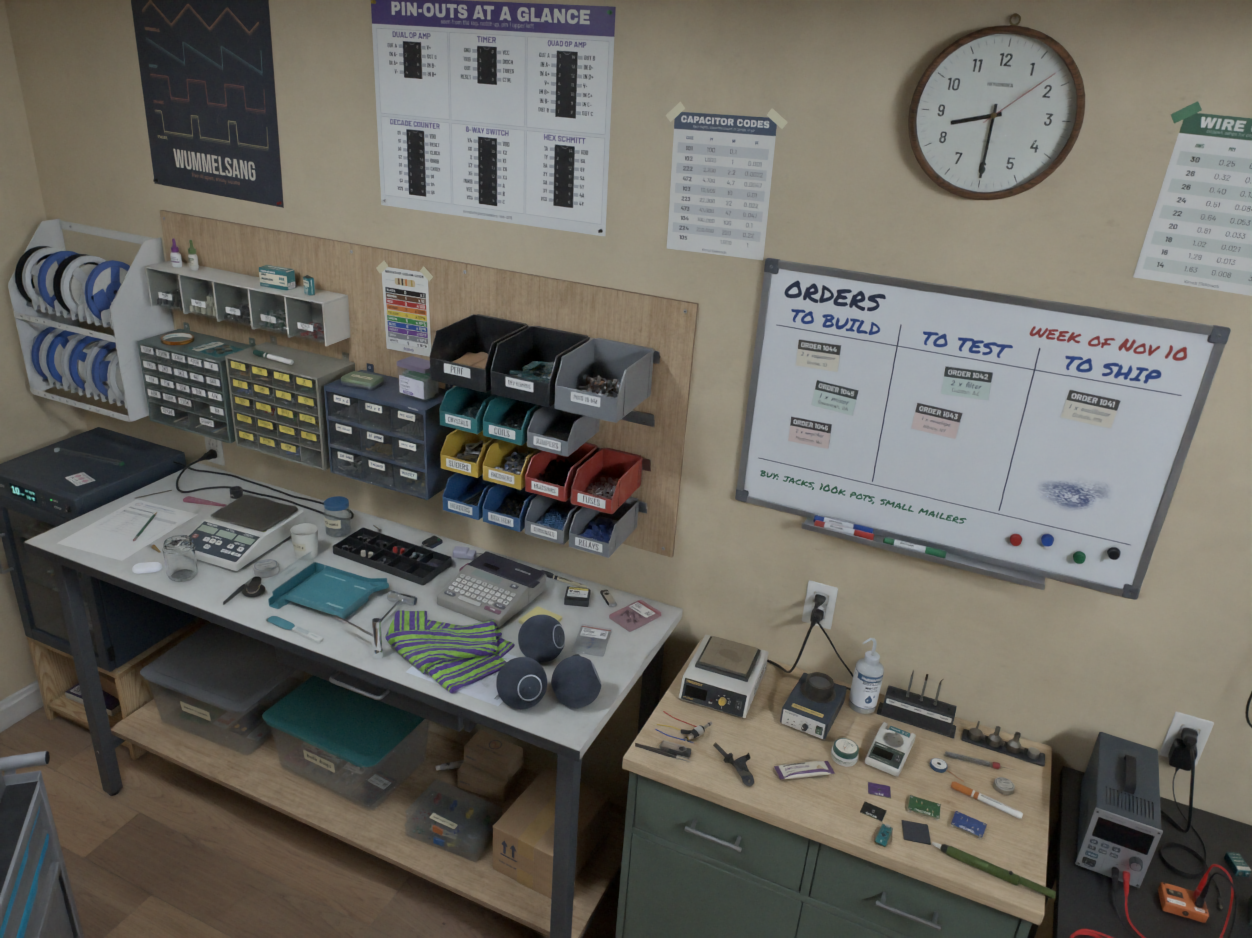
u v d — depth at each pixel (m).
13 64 2.658
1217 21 1.501
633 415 2.201
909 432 1.946
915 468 1.969
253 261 2.540
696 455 2.191
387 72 2.169
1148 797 1.780
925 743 2.046
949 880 1.717
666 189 1.989
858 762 1.980
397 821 2.575
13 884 1.749
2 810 1.872
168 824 2.783
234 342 2.668
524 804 2.457
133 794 2.879
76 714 3.086
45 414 2.991
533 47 1.998
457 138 2.154
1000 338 1.804
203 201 2.554
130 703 2.936
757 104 1.847
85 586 2.740
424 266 2.308
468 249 2.251
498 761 2.635
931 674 2.139
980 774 1.968
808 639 2.244
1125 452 1.783
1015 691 2.067
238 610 2.247
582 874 2.450
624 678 2.096
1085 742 2.040
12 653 3.077
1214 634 1.844
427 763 2.781
